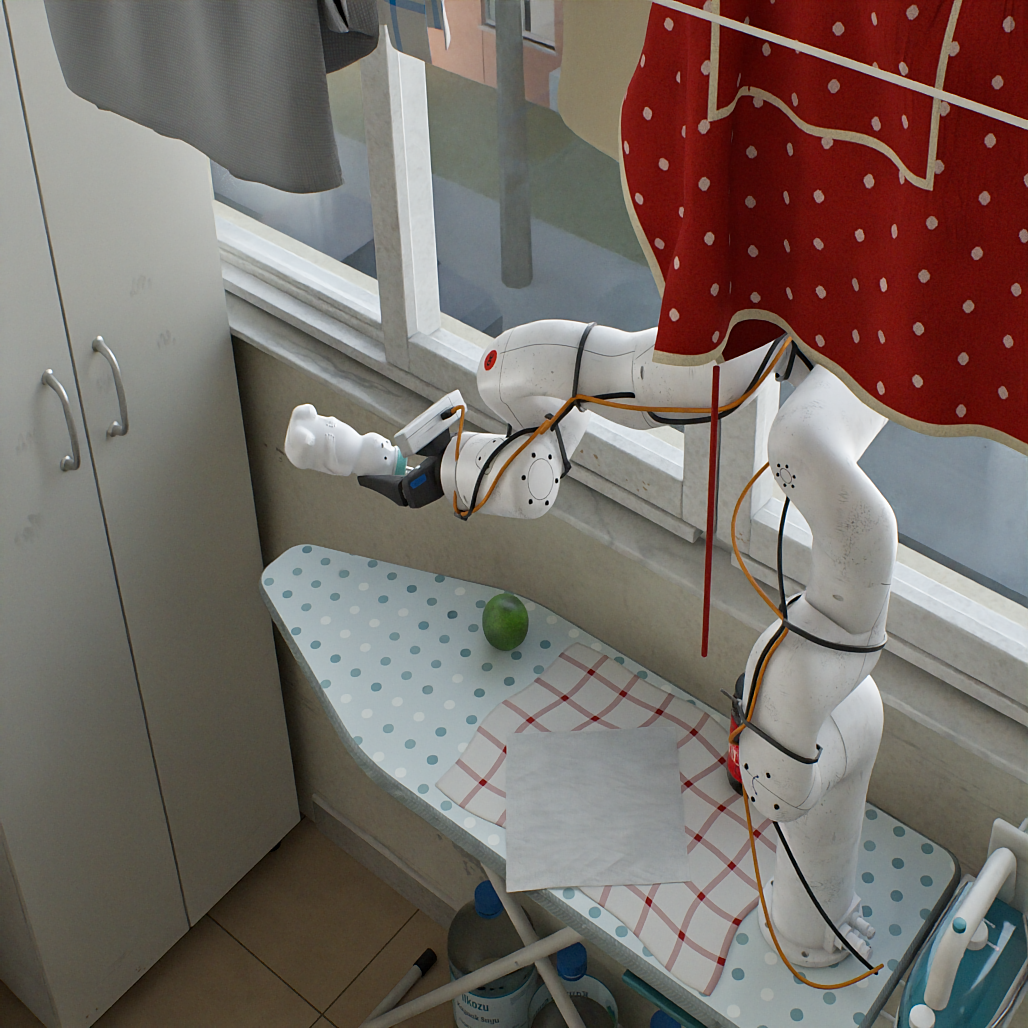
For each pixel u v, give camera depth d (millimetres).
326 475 2594
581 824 1938
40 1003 2719
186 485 2536
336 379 2388
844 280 1151
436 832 2850
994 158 1032
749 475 1947
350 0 1449
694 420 1543
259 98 1478
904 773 1986
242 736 2855
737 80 1124
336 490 2592
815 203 1128
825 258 1152
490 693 2106
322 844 3125
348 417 2480
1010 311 1077
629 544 2093
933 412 1118
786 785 1571
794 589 1972
